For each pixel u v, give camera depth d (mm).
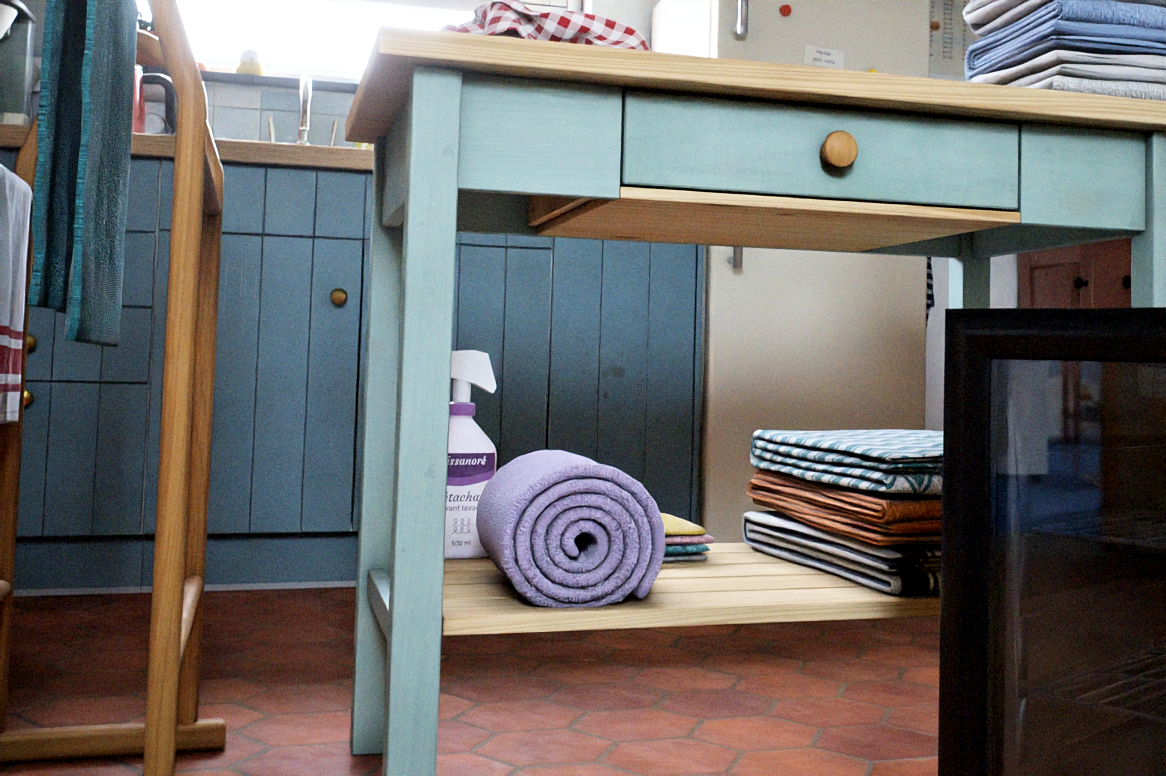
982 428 1088
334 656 2217
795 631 2516
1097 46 1535
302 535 2878
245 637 2351
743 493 3092
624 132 1372
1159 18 1560
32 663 2119
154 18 1198
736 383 3102
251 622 2485
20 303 1576
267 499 2799
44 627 2398
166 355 1185
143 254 2751
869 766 1668
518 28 1344
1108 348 1022
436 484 1277
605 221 1589
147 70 3289
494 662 2199
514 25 1345
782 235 1708
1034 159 1518
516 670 2146
